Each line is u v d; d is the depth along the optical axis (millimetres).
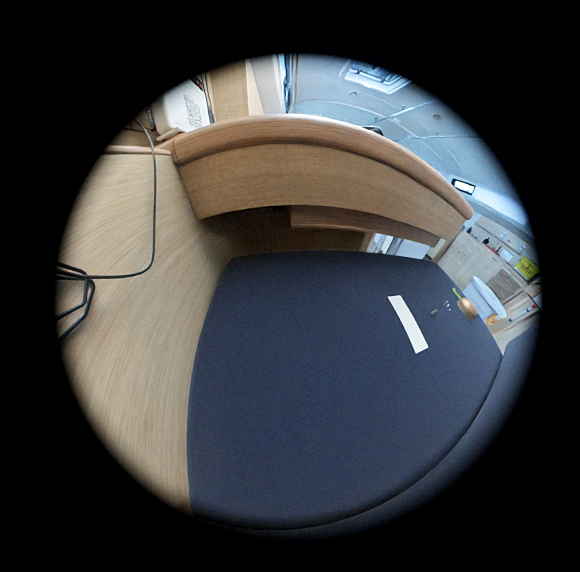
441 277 267
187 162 80
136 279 65
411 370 113
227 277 227
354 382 113
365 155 104
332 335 151
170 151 54
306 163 122
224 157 95
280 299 187
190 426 71
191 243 153
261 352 137
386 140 76
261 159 110
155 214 71
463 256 1072
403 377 109
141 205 53
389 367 120
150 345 76
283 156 111
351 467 53
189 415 80
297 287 204
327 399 104
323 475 51
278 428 84
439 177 94
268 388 111
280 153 107
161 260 97
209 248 209
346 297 191
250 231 403
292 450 70
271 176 134
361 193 161
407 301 189
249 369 123
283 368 126
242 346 141
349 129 73
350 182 146
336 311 174
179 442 57
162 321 98
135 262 62
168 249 107
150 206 64
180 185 97
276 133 78
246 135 74
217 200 145
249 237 422
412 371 112
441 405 73
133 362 51
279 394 107
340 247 510
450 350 119
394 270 253
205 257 198
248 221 370
